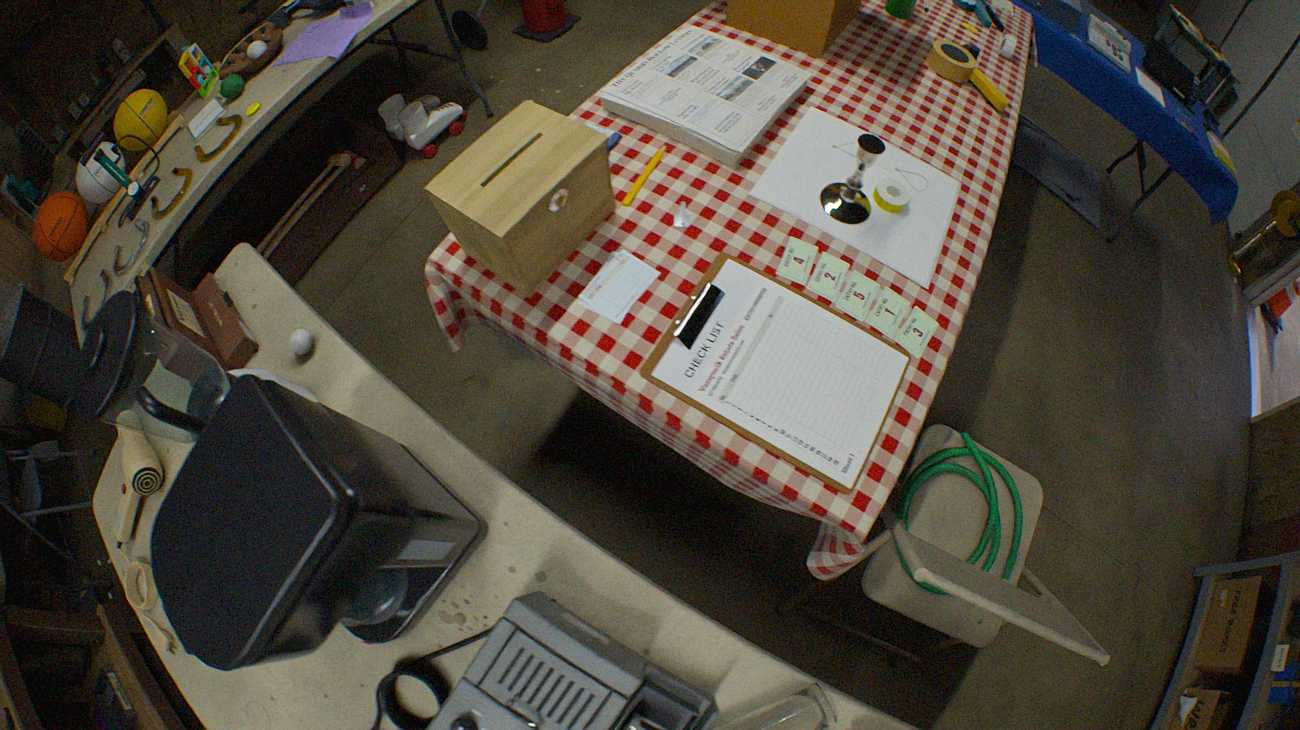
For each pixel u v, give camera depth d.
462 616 0.552
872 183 0.762
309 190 1.667
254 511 0.292
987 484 0.857
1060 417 1.348
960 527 0.856
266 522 0.289
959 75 0.856
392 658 0.530
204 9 1.629
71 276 0.818
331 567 0.313
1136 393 1.359
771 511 1.299
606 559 0.578
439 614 0.553
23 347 0.907
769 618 1.199
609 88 0.802
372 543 0.351
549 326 0.684
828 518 0.592
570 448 1.376
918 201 0.749
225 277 0.756
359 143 1.813
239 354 0.659
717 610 1.212
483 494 0.608
